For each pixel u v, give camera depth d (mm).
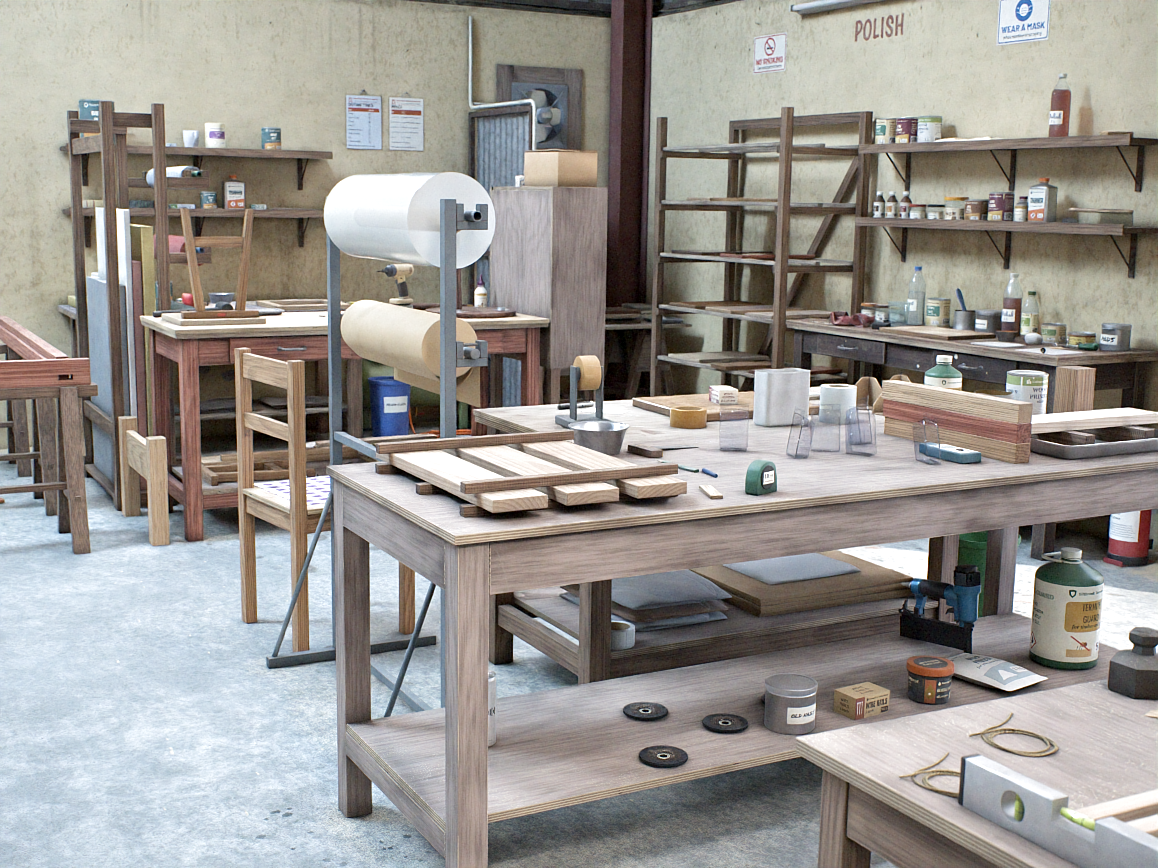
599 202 6162
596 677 3632
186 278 7747
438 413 8590
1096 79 5744
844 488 2885
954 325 6328
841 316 6467
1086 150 5813
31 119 7250
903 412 3504
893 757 1588
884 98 6877
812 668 3488
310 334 5629
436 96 8269
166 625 4477
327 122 7985
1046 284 6050
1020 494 3082
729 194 7936
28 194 7299
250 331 5508
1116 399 5762
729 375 8106
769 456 3234
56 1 7220
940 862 1476
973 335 5931
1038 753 1611
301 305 7363
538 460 2898
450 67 8282
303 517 4152
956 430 3348
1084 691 1834
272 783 3290
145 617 4558
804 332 6702
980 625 3868
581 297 6192
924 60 6615
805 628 3955
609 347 8645
